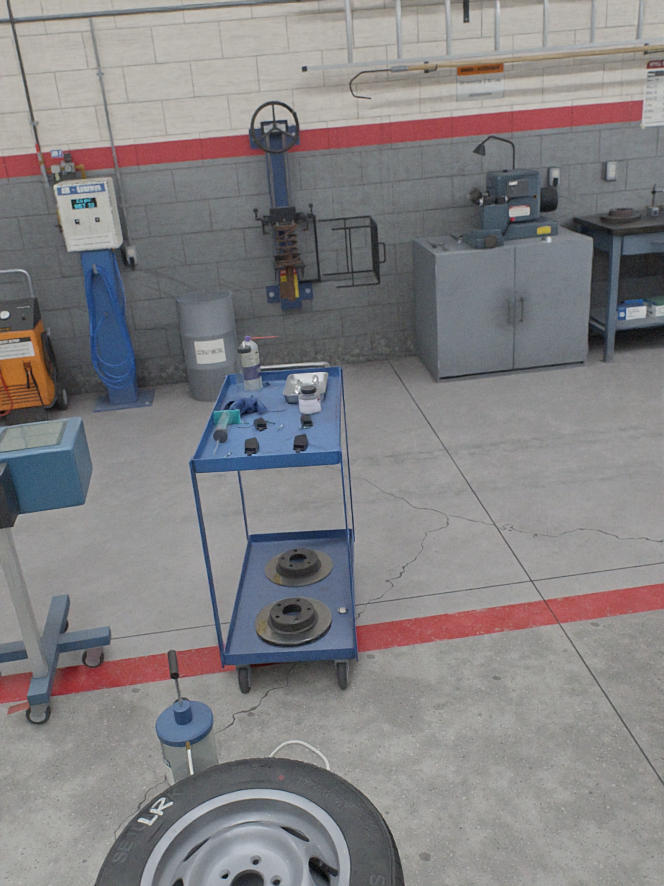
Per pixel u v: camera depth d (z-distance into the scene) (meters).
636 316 5.435
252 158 5.126
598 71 5.178
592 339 5.819
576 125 5.293
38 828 2.184
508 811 2.115
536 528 3.434
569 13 5.022
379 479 3.988
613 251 5.038
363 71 4.798
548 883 1.917
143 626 3.004
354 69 4.996
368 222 5.373
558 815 2.092
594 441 4.201
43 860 2.089
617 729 2.349
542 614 2.879
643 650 2.660
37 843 2.139
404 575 3.181
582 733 2.346
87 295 4.924
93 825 2.179
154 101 4.928
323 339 5.651
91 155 5.003
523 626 2.824
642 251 5.050
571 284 5.036
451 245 5.090
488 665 2.652
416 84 5.074
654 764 2.220
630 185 5.492
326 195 5.271
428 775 2.247
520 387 5.026
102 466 4.405
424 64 4.821
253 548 3.193
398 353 5.760
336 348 5.689
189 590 3.204
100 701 2.639
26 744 2.483
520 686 2.548
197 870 1.608
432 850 2.025
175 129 5.004
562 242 4.923
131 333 5.468
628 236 5.001
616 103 5.269
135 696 2.648
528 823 2.076
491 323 5.071
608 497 3.635
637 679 2.535
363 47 4.954
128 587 3.259
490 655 2.697
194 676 2.718
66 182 4.795
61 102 4.867
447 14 4.805
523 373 5.255
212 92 4.948
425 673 2.640
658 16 5.093
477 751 2.314
